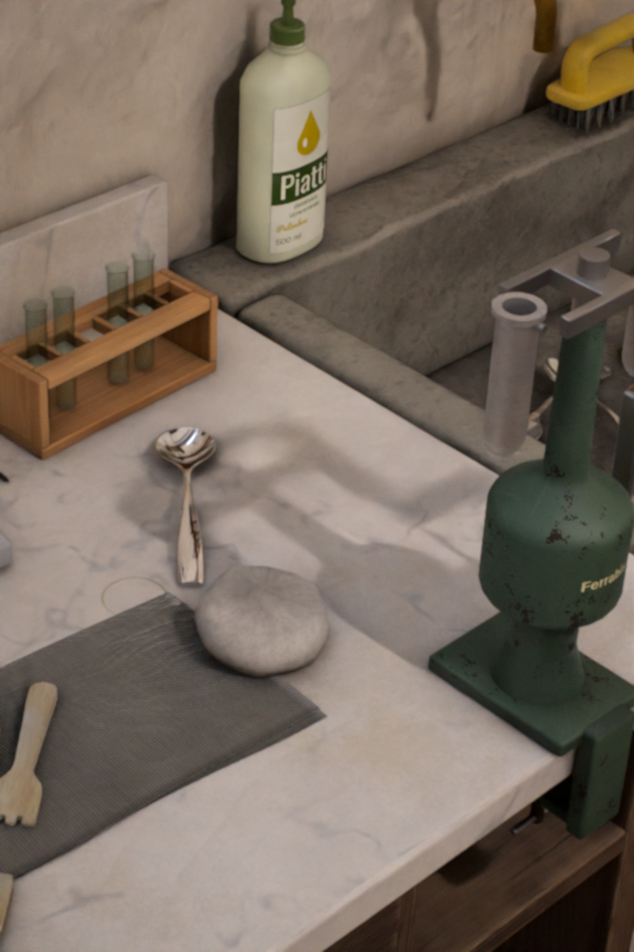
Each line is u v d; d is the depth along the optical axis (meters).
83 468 1.533
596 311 1.150
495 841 1.516
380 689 1.350
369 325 1.878
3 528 1.470
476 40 1.952
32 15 1.561
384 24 1.849
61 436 1.548
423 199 1.886
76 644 1.370
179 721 1.313
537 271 1.177
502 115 2.034
